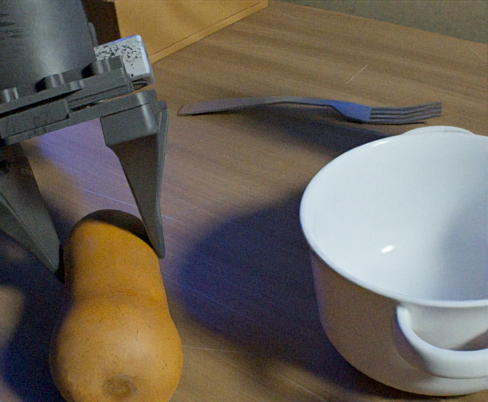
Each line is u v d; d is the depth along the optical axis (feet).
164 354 1.014
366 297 0.954
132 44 1.353
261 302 1.281
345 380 1.112
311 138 1.724
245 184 1.594
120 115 0.957
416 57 2.039
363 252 1.284
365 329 0.996
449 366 0.853
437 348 0.862
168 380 1.021
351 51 2.113
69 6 1.048
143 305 1.047
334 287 1.010
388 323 0.957
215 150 1.726
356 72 1.993
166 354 1.017
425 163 1.243
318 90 1.926
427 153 1.235
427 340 0.946
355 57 2.076
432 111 1.713
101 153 1.776
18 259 1.458
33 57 1.012
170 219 1.517
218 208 1.531
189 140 1.779
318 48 2.154
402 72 1.967
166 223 1.507
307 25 2.315
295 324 1.227
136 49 1.352
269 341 1.201
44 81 0.974
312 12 2.408
